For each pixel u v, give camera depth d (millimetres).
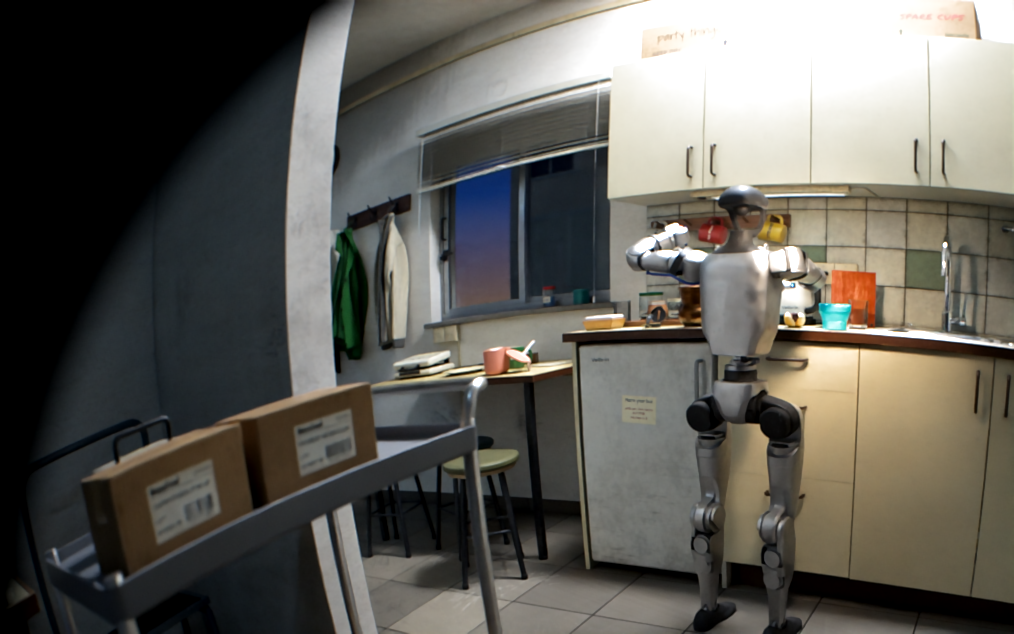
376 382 3265
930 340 1843
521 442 3142
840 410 2045
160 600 488
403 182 2673
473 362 3028
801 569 2320
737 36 1787
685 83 1892
